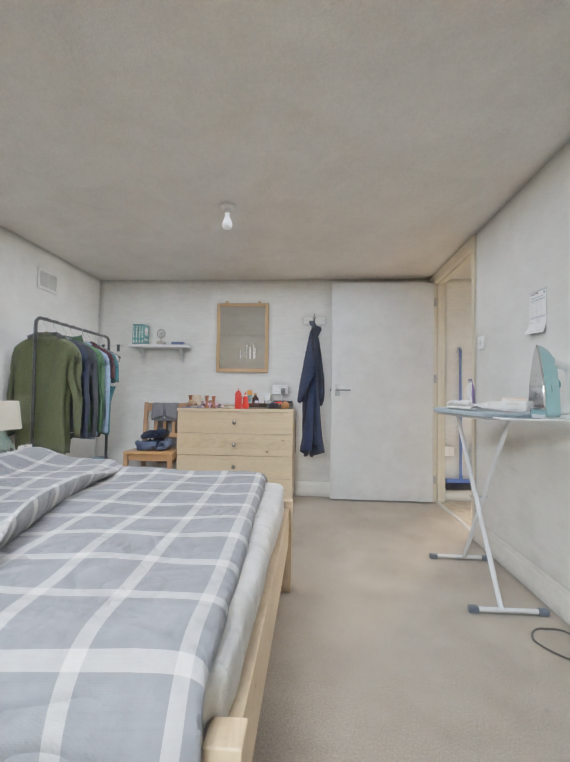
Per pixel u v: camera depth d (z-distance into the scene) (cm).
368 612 177.7
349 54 133.1
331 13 118.9
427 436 366.1
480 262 268.5
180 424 350.3
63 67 140.1
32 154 191.6
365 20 121.0
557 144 178.3
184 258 334.7
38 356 278.8
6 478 156.7
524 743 111.2
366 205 237.6
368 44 129.2
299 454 386.4
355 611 178.4
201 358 395.6
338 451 370.8
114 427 399.1
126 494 150.6
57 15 120.8
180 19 121.5
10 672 59.3
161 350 398.4
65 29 125.5
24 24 123.9
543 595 188.9
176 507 136.8
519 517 214.0
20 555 93.8
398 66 137.6
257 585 98.6
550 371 155.0
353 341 373.1
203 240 295.1
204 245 305.0
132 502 141.8
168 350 398.0
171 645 62.3
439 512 335.1
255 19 121.2
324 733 113.5
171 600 74.4
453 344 380.3
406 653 149.6
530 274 206.1
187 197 231.2
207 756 58.5
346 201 233.1
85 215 256.5
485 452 257.1
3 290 278.4
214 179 211.4
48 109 161.0
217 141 179.7
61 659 60.5
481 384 264.5
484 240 262.6
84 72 142.2
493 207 237.8
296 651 149.8
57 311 337.2
